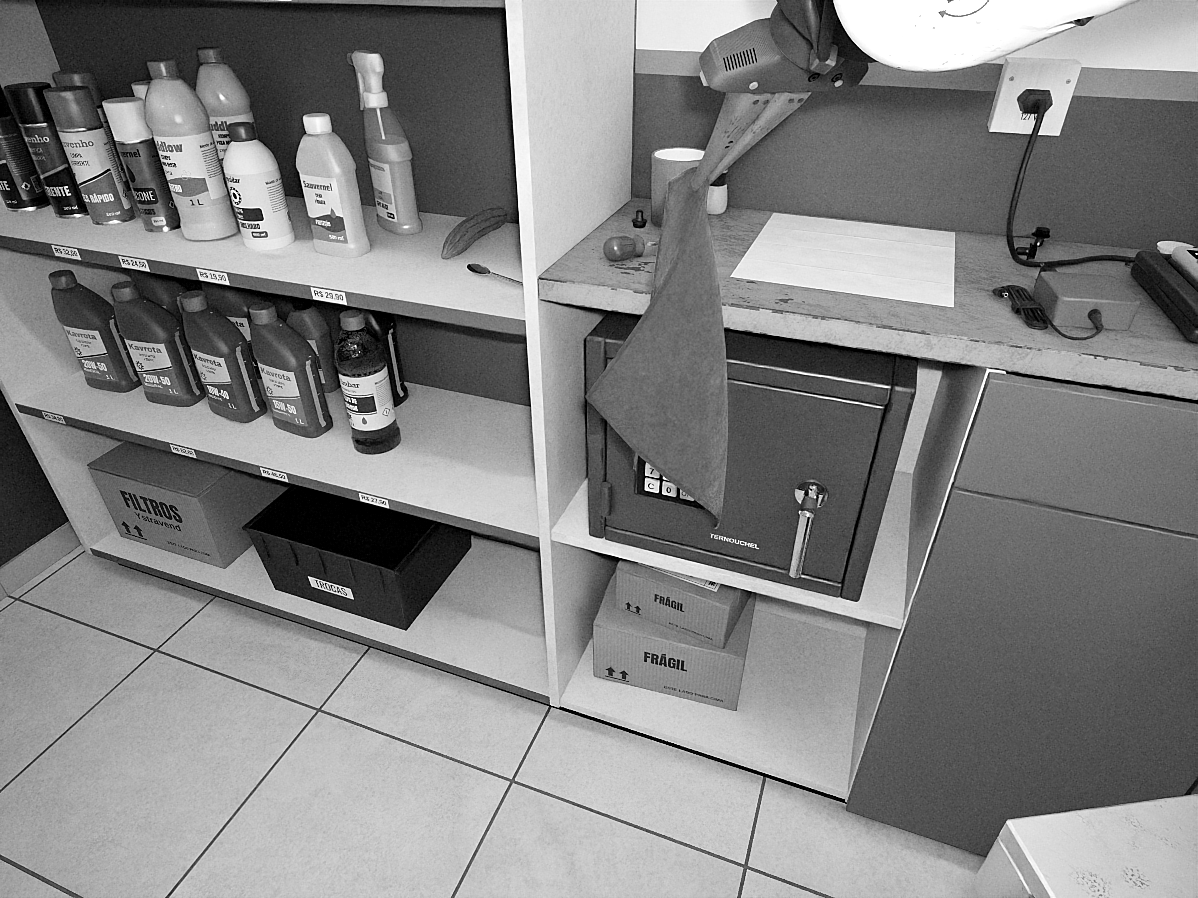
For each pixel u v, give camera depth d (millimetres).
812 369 831
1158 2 812
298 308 1384
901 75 932
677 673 1283
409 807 1256
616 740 1360
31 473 1665
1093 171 914
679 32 997
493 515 1154
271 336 1245
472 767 1318
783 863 1177
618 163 1053
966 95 919
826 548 945
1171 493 723
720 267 892
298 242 1153
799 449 883
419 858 1186
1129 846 385
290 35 1193
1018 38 267
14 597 1664
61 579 1710
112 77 1364
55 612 1626
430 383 1484
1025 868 384
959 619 891
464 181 1220
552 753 1338
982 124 929
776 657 1391
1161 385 692
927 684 963
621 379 697
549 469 1038
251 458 1284
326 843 1207
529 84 762
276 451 1301
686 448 712
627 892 1142
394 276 1035
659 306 655
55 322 1483
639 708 1300
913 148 970
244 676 1482
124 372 1460
